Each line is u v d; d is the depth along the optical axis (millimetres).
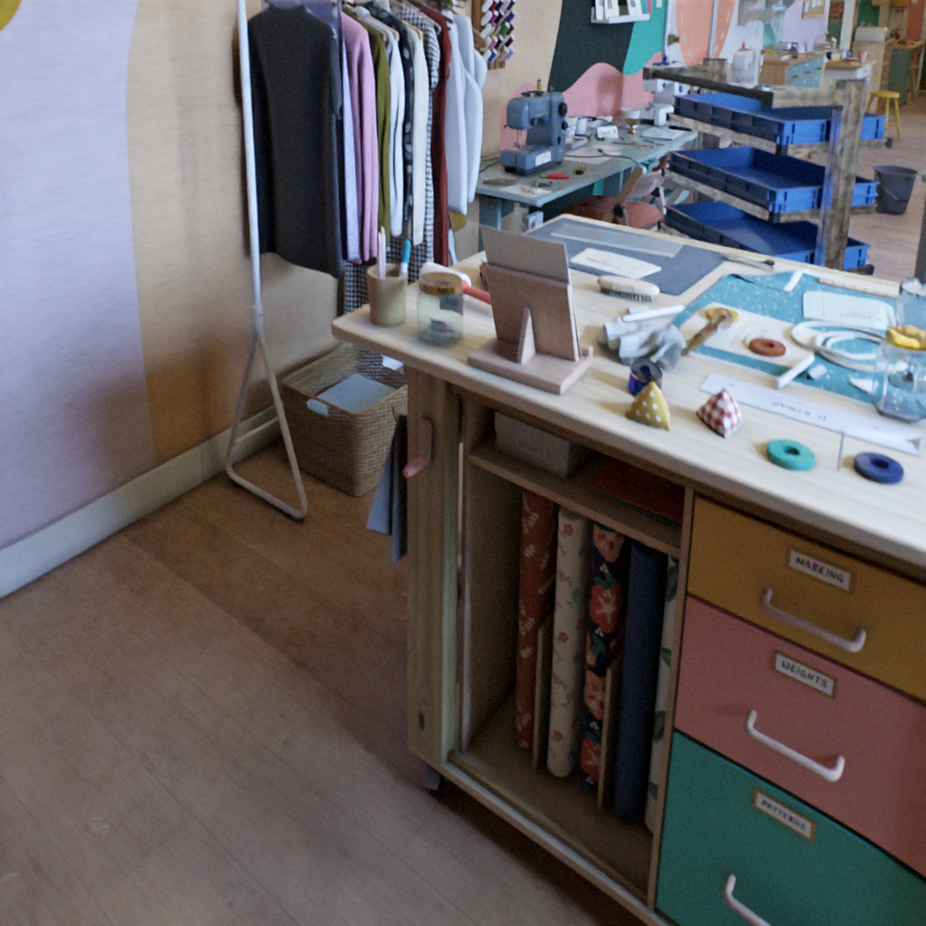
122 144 2231
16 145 2000
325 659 1956
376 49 2363
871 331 1415
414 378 1431
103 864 1492
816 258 2463
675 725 1230
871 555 1005
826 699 1073
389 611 2106
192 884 1459
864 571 1013
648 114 4547
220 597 2145
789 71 6485
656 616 1359
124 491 2385
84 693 1845
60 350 2173
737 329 1429
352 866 1494
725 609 1155
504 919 1413
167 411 2485
